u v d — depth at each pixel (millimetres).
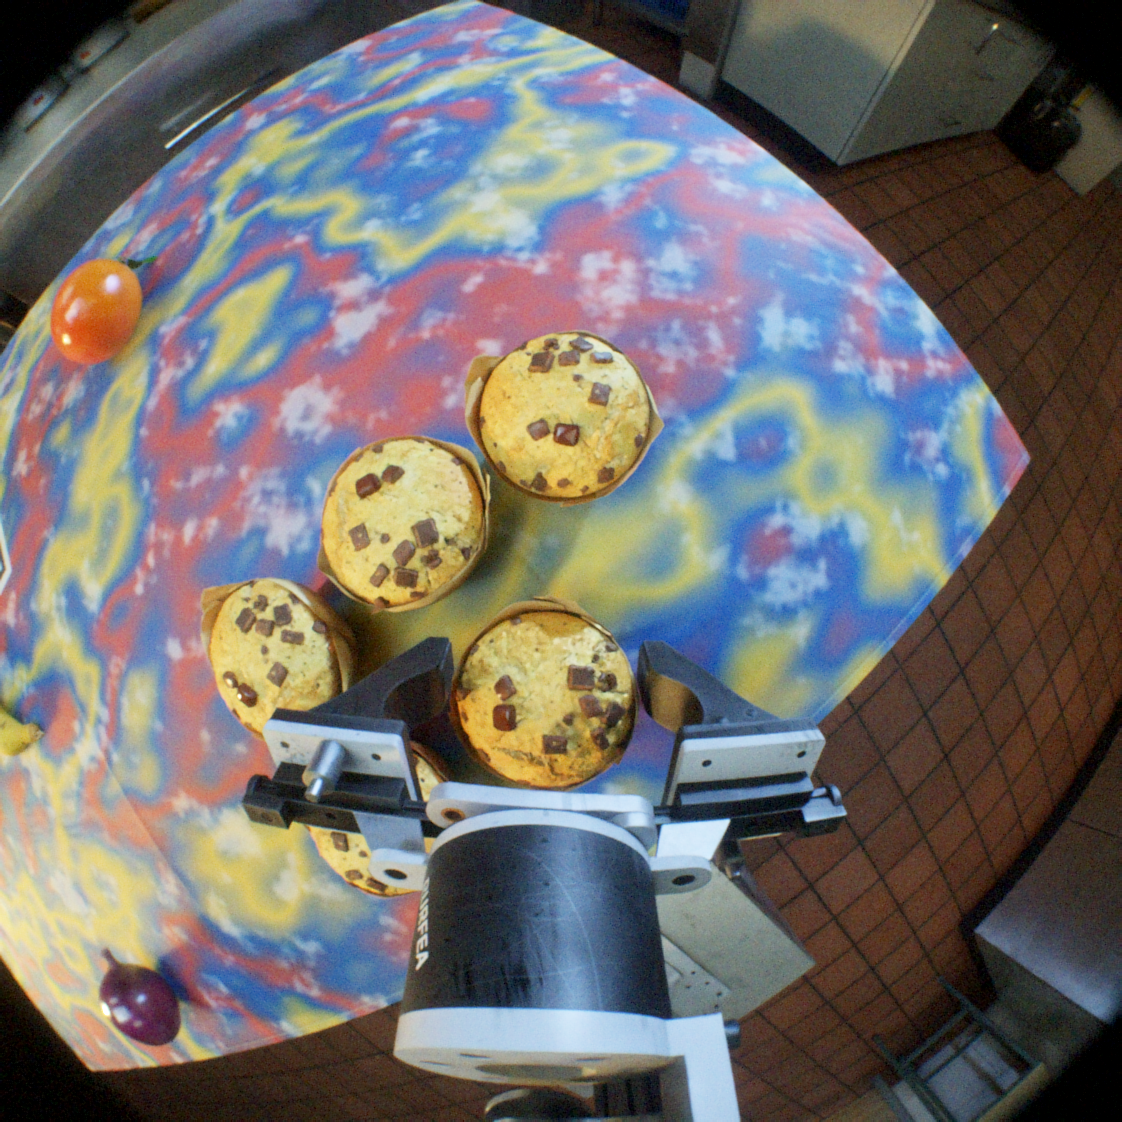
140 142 295
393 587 186
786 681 241
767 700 240
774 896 977
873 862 982
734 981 520
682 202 268
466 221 265
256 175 273
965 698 1022
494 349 256
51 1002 188
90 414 254
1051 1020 462
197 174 276
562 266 261
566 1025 57
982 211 1189
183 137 318
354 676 231
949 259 1150
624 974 69
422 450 198
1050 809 984
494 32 292
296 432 251
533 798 110
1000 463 254
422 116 277
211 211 270
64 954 204
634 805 110
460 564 193
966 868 973
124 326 230
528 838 94
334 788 114
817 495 250
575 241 263
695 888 112
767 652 242
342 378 254
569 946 72
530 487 203
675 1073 61
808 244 266
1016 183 1232
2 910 201
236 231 267
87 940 210
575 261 262
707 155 273
